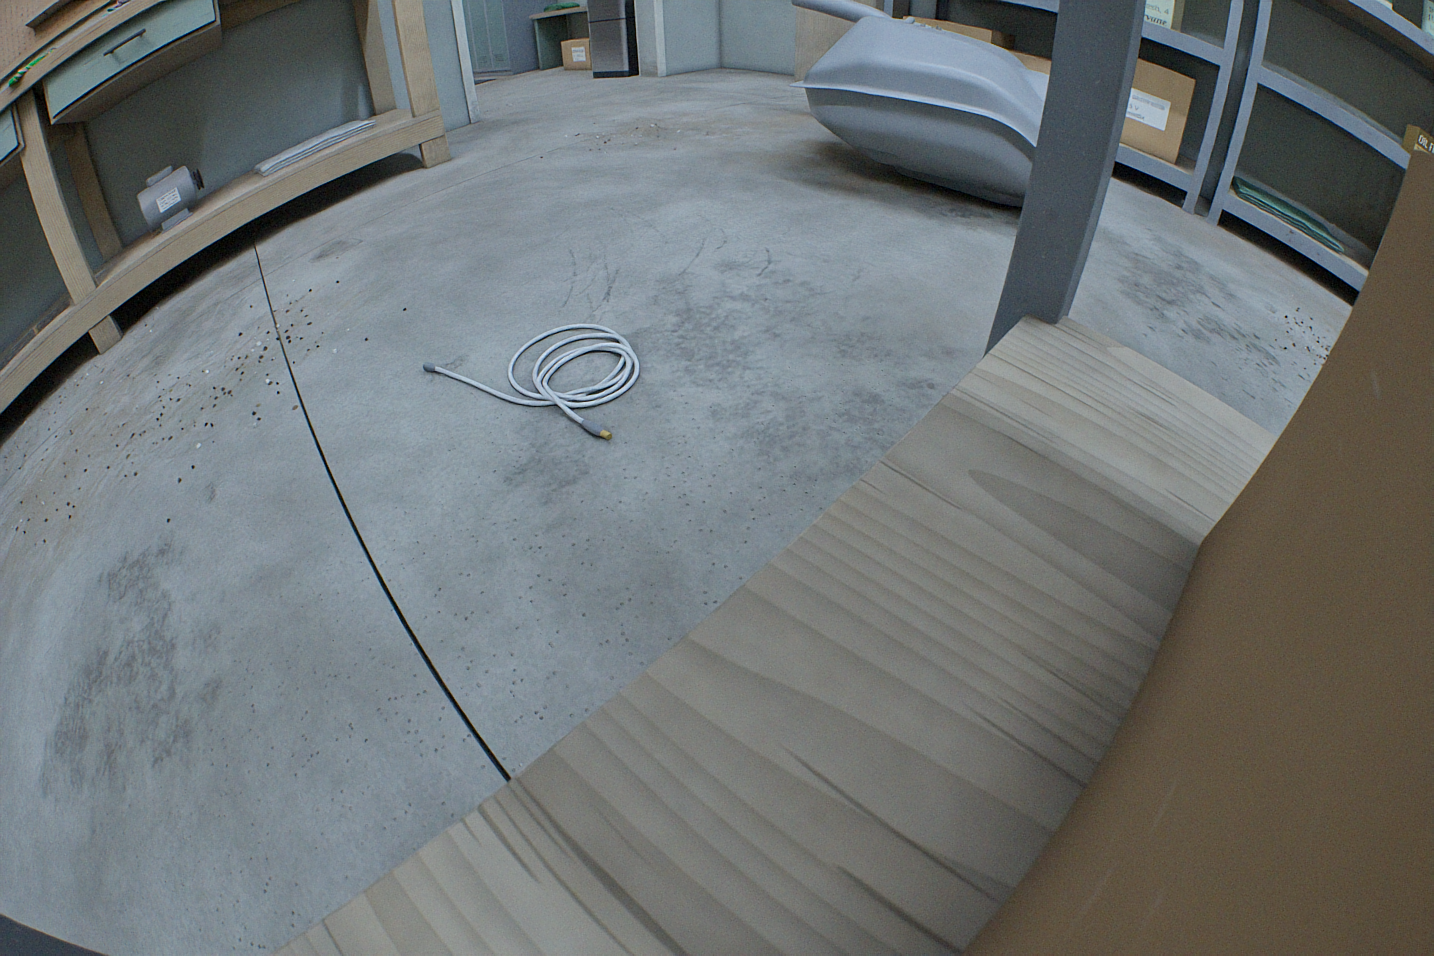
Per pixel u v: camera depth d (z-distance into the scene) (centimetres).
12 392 61.3
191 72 96.8
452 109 186.9
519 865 13.3
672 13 230.1
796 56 208.2
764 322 73.2
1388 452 6.4
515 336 72.4
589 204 107.5
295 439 59.0
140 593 40.8
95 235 92.5
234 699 34.9
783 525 50.1
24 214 63.4
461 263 90.8
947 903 12.4
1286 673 7.0
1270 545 11.7
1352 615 5.6
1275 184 124.1
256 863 25.3
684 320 73.8
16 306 73.7
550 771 15.5
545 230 98.7
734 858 13.8
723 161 126.5
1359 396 9.0
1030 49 164.4
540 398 62.3
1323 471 9.9
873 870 13.4
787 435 58.1
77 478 53.9
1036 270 32.4
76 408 69.9
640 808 14.9
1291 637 7.7
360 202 130.3
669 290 79.7
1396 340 7.2
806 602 20.0
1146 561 20.5
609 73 257.6
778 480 53.8
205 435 60.4
